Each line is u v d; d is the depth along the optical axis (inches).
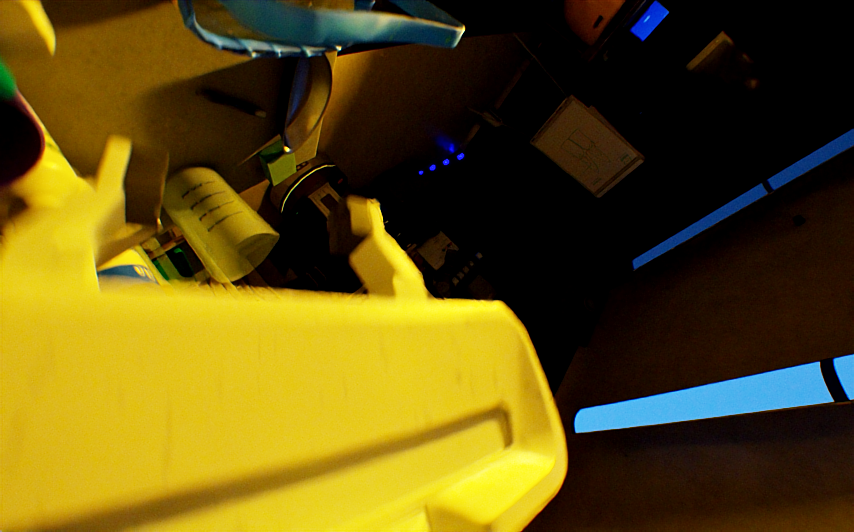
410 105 106.25
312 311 3.15
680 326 106.40
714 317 95.00
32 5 2.52
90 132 11.17
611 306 164.99
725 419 66.80
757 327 77.85
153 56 11.06
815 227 83.54
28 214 7.02
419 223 147.99
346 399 2.92
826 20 82.42
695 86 112.38
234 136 17.81
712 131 119.45
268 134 20.03
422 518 2.62
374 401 3.10
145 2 9.51
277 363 2.65
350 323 3.36
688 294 115.92
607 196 164.85
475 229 223.35
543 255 200.44
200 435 2.02
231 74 14.50
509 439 4.13
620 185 157.31
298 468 2.42
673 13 106.36
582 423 82.92
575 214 175.20
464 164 199.18
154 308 2.20
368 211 4.94
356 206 4.82
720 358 81.29
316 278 96.05
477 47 106.27
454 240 151.66
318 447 2.53
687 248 141.50
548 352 143.74
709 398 55.78
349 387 3.00
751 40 96.67
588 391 123.35
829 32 83.37
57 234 2.15
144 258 14.68
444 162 206.90
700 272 119.33
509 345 4.98
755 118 107.79
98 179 2.57
